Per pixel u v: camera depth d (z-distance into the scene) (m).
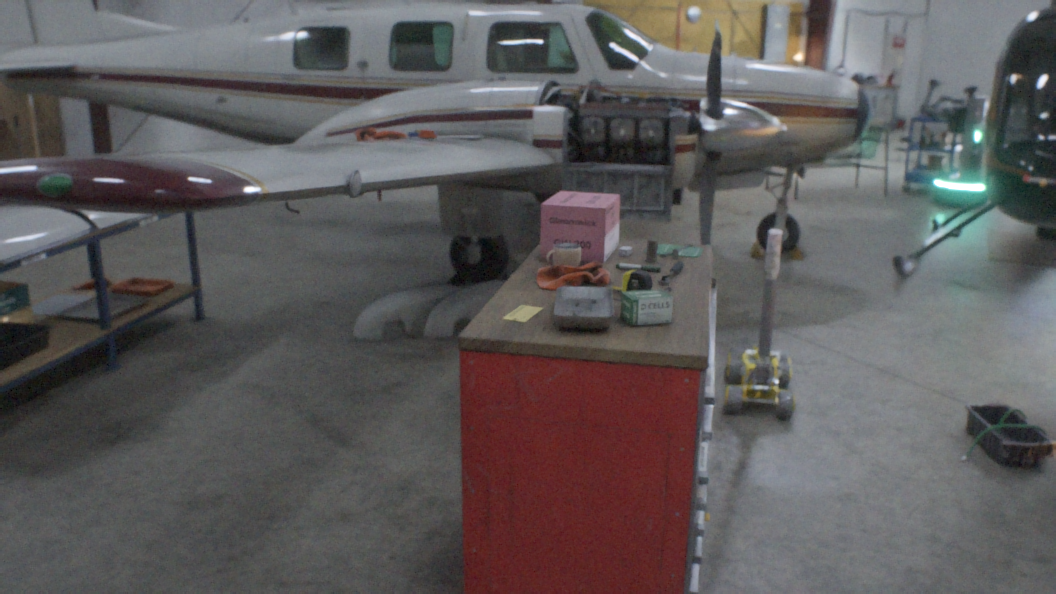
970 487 3.466
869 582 2.854
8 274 6.426
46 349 4.258
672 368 1.884
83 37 7.948
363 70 6.933
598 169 5.079
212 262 6.809
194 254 5.307
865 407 4.232
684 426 1.916
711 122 5.155
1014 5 15.886
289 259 6.917
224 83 7.311
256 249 7.230
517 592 2.131
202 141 11.066
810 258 7.100
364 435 3.898
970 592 2.794
